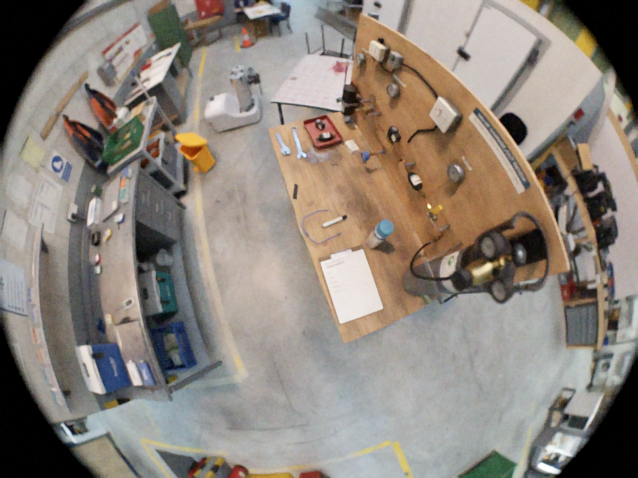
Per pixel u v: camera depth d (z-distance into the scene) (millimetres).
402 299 931
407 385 1545
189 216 1971
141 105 1259
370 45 611
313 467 1216
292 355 1628
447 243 773
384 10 2289
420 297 934
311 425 1411
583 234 1903
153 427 1154
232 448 1240
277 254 1887
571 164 1237
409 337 1690
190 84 2745
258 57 2951
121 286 877
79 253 814
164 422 1225
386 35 547
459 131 508
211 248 1881
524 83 1177
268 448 1286
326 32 3409
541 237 327
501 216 465
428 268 657
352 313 905
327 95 1542
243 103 2029
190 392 1426
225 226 1950
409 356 1635
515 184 382
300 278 1831
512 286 280
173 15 1720
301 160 1135
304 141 1177
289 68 2782
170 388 793
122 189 1008
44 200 435
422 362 1613
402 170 923
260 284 1802
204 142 1803
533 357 1516
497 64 1308
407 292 941
